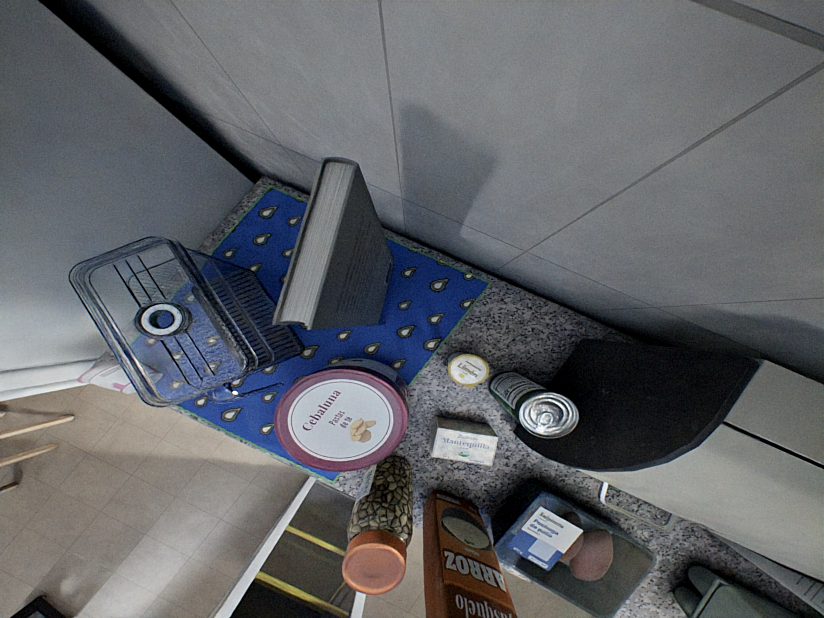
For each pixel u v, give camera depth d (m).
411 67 0.127
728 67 0.081
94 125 0.227
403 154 0.199
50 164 0.221
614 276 0.239
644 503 0.341
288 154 0.293
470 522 0.299
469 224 0.265
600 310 0.342
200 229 0.375
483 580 0.231
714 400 0.179
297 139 0.249
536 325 0.362
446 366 0.357
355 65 0.140
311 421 0.274
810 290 0.154
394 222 0.360
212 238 0.373
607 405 0.250
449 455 0.309
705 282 0.189
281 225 0.374
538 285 0.353
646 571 0.290
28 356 0.302
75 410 1.226
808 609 0.329
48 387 0.372
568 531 0.294
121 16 0.186
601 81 0.099
